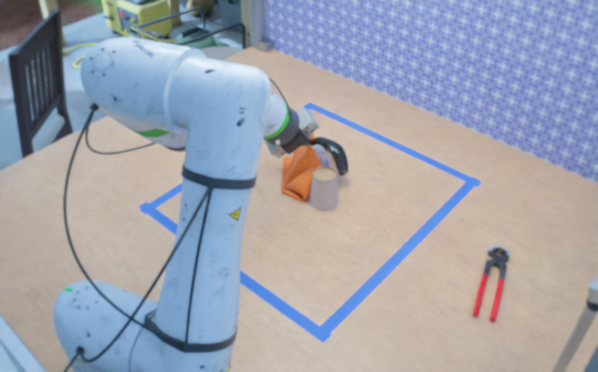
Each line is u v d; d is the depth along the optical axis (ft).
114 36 12.012
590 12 4.245
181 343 2.586
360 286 4.031
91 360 2.362
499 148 5.340
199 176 2.480
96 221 4.566
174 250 2.271
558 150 5.038
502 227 4.491
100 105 2.654
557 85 4.745
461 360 3.536
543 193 4.818
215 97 2.411
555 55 4.626
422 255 4.262
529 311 3.828
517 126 5.217
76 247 4.333
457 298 3.933
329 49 6.363
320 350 3.613
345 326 3.760
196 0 14.497
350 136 5.496
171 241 4.389
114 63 2.541
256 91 2.437
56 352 3.577
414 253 4.279
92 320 2.808
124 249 4.320
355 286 4.031
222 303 2.627
